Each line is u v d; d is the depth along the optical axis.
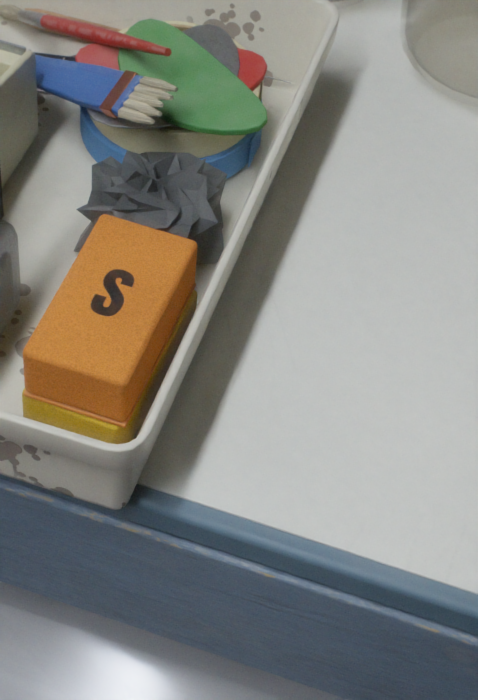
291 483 0.627
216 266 0.636
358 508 0.622
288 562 0.612
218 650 0.687
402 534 0.615
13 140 0.709
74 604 0.700
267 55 0.774
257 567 0.623
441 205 0.740
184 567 0.640
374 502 0.624
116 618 0.696
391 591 0.603
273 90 0.781
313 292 0.696
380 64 0.805
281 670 0.682
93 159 0.738
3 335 0.662
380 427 0.649
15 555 0.682
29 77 0.704
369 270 0.708
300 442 0.641
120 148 0.716
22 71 0.692
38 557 0.676
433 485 0.632
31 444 0.576
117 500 0.601
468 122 0.781
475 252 0.721
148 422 0.571
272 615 0.646
